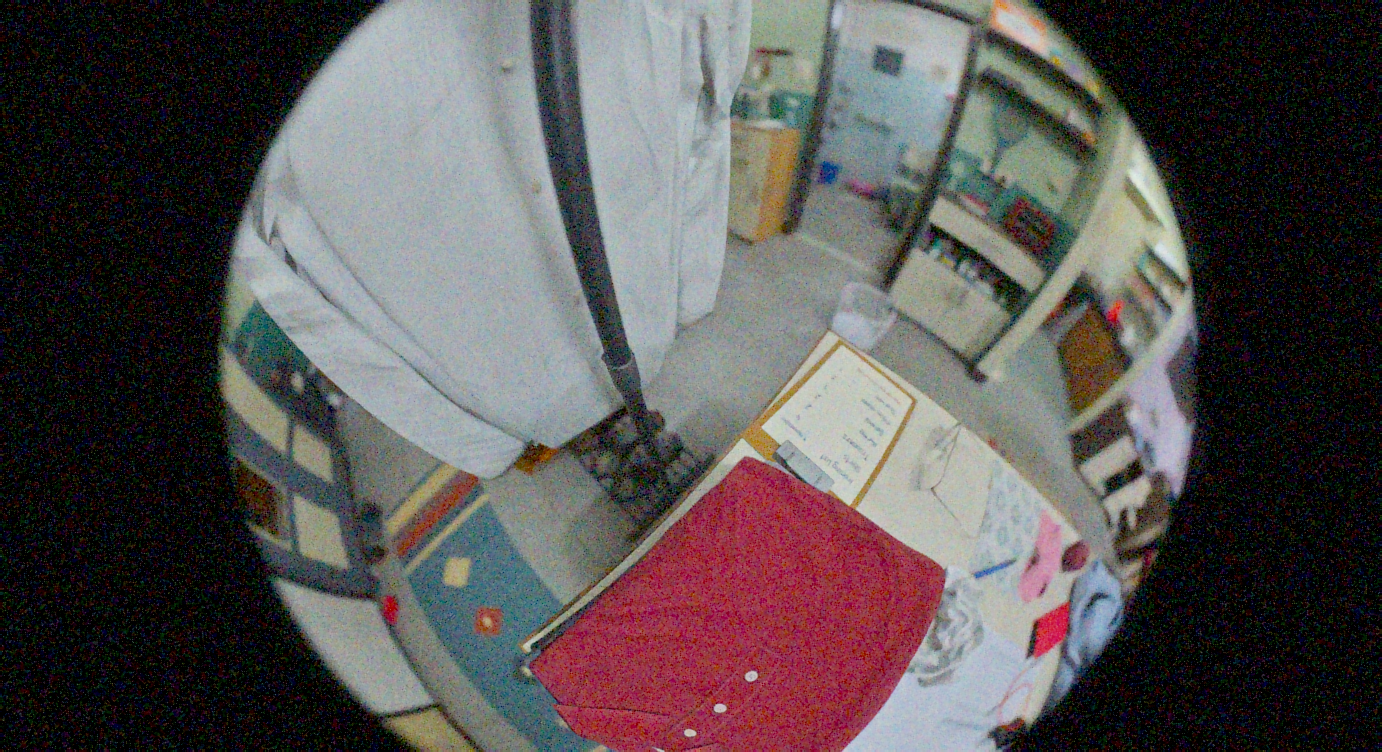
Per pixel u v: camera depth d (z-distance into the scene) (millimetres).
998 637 131
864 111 2531
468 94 95
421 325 152
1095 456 678
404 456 882
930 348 1483
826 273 1852
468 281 178
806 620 161
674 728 98
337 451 647
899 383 402
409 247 117
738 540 199
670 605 168
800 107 1385
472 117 110
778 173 1633
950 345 1476
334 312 81
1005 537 230
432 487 831
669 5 111
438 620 483
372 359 121
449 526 753
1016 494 270
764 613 168
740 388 1254
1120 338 640
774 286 1711
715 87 209
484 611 584
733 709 111
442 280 153
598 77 151
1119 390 563
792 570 189
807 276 1807
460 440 232
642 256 303
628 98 175
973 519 261
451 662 377
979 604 180
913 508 283
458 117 100
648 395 1211
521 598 657
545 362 301
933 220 1112
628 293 332
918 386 1302
